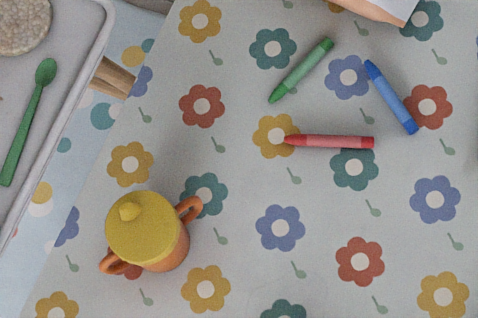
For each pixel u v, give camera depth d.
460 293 1.028
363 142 1.071
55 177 1.931
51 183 1.929
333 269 1.054
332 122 1.095
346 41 1.116
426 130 1.077
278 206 1.080
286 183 1.085
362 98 1.097
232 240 1.078
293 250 1.065
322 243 1.062
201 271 1.074
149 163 1.114
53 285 1.094
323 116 1.098
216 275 1.070
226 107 1.117
